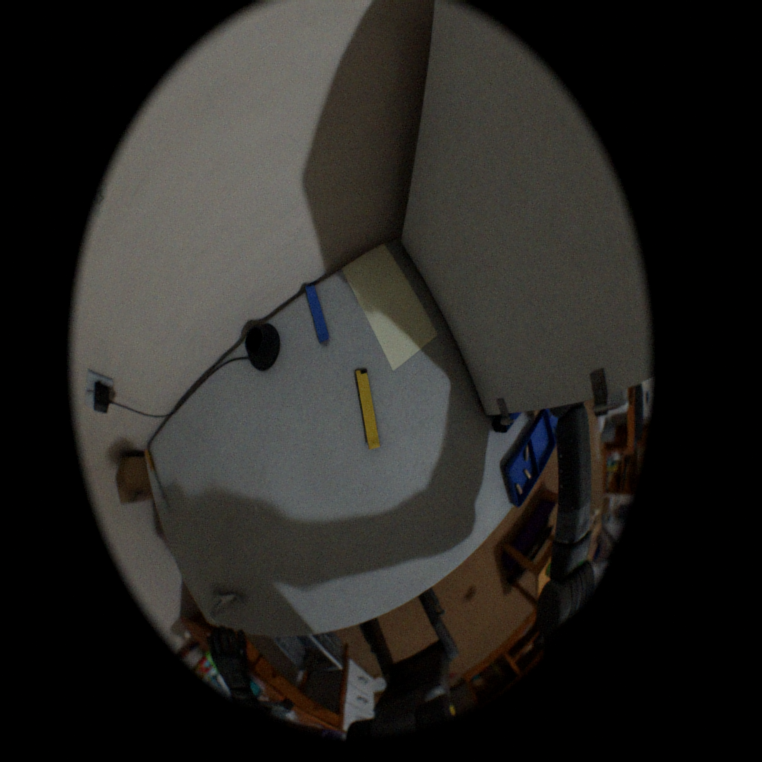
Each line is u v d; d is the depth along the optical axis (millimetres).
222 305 289
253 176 166
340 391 336
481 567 778
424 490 296
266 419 329
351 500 298
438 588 779
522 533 748
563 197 58
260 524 286
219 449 317
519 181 96
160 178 69
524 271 140
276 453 316
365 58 94
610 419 696
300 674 400
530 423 304
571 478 116
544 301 125
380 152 232
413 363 341
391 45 80
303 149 177
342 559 273
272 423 327
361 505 295
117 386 139
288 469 310
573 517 87
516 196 109
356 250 412
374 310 363
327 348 352
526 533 717
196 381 376
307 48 65
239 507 292
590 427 852
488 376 270
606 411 52
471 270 226
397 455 311
